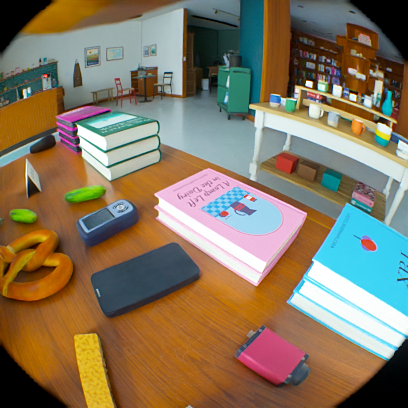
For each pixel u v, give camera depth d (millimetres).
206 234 331
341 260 207
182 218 359
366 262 199
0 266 249
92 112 688
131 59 6134
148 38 5734
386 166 1016
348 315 197
